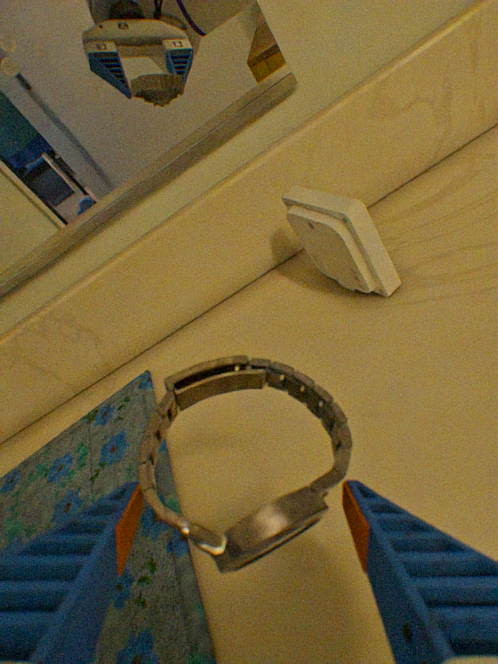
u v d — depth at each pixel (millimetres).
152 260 439
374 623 233
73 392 515
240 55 366
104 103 368
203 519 326
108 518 133
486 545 228
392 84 387
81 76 354
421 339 324
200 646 267
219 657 262
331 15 367
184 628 279
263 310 439
